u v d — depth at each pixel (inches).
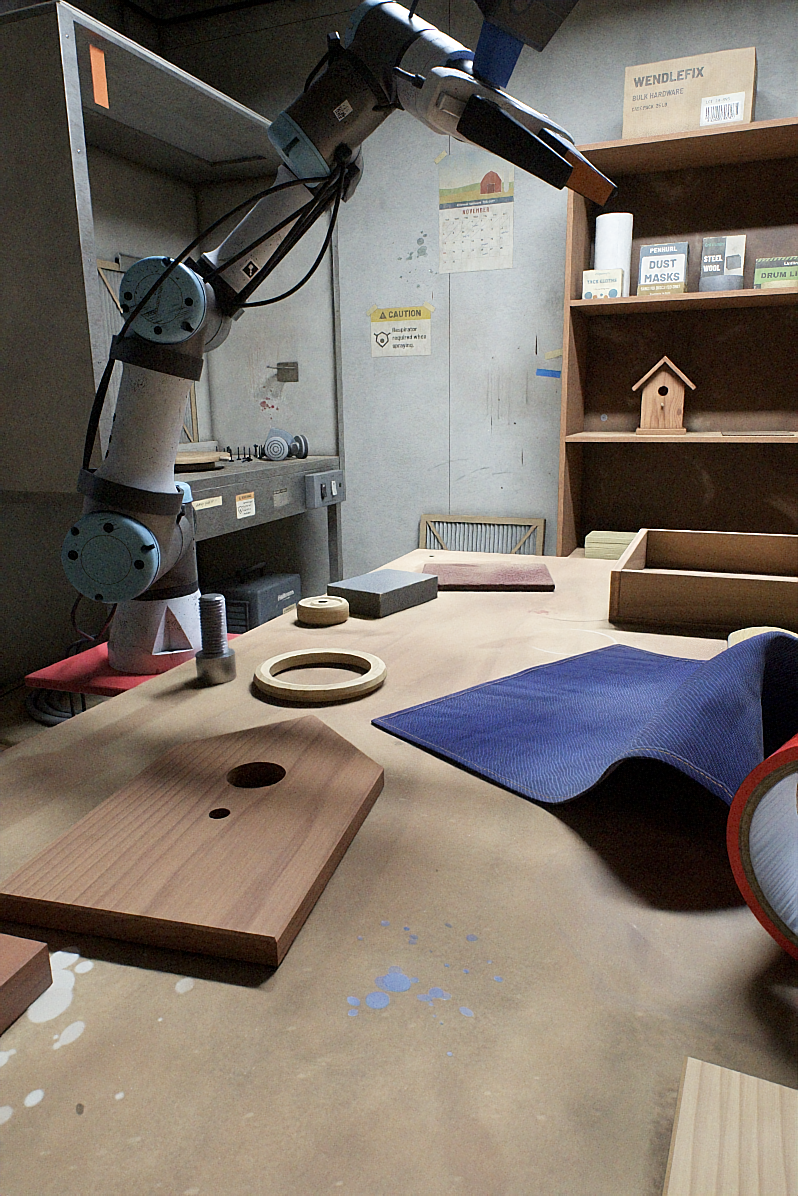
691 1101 8.78
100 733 20.76
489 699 22.40
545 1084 9.94
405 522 130.81
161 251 114.39
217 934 12.12
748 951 12.25
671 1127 9.32
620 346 112.41
